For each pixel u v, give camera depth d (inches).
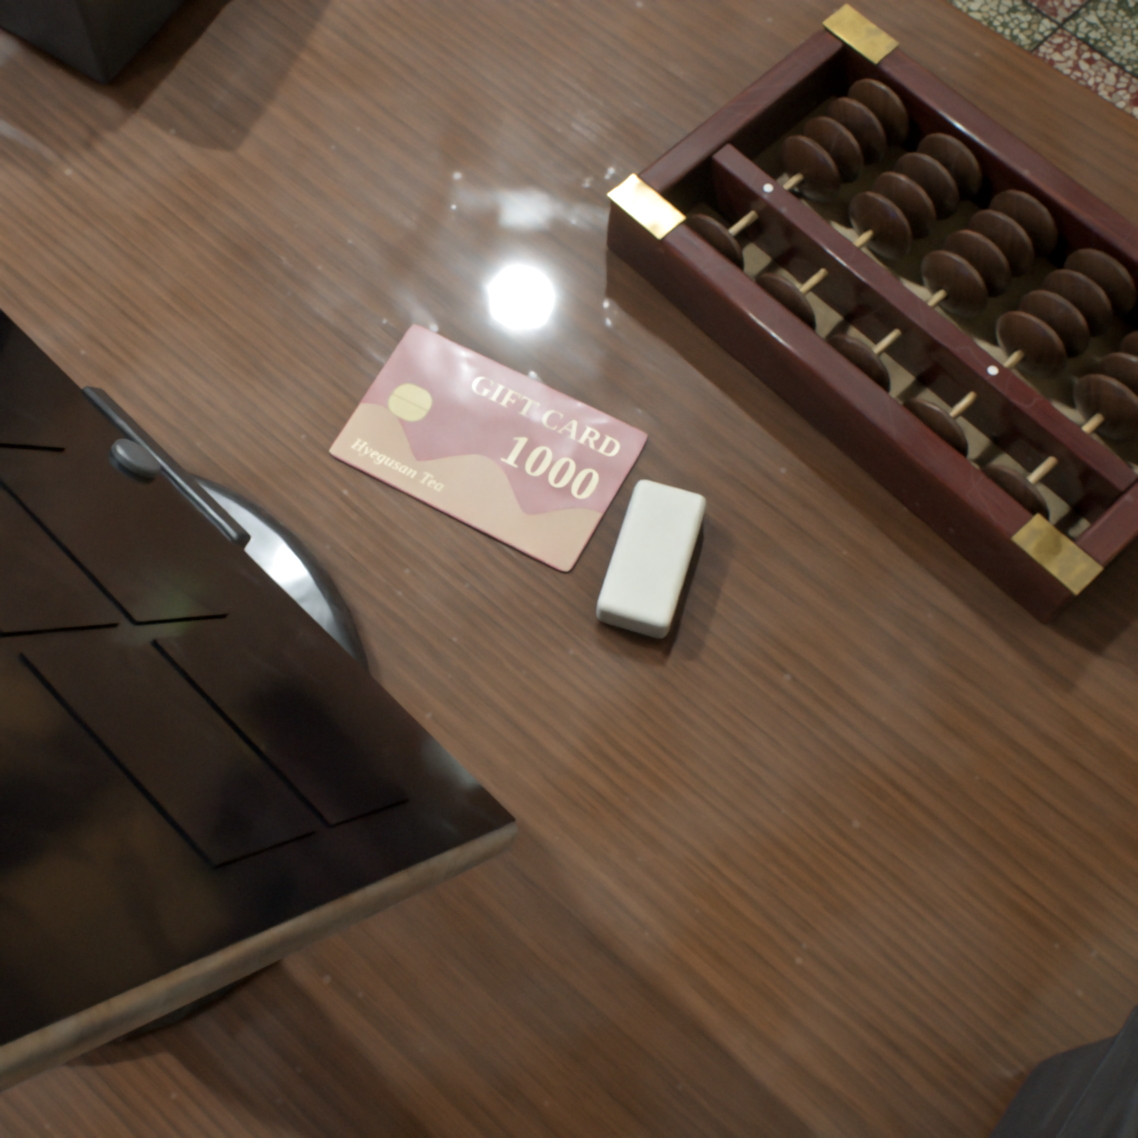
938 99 19.98
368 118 21.73
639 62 21.84
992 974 16.91
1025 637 18.34
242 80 22.11
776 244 20.06
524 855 17.69
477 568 19.06
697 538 19.05
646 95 21.62
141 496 14.56
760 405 19.69
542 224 20.90
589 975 17.15
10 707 10.29
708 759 17.99
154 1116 16.84
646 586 18.29
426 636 18.76
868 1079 16.58
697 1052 16.78
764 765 17.93
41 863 9.16
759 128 20.38
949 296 19.35
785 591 18.72
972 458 19.14
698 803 17.80
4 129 22.01
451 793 13.51
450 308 20.49
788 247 19.89
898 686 18.20
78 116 22.02
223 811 10.85
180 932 9.46
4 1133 16.86
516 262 20.70
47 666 10.95
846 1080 16.58
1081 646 18.26
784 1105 16.52
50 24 21.57
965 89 21.36
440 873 12.48
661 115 21.47
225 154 21.63
